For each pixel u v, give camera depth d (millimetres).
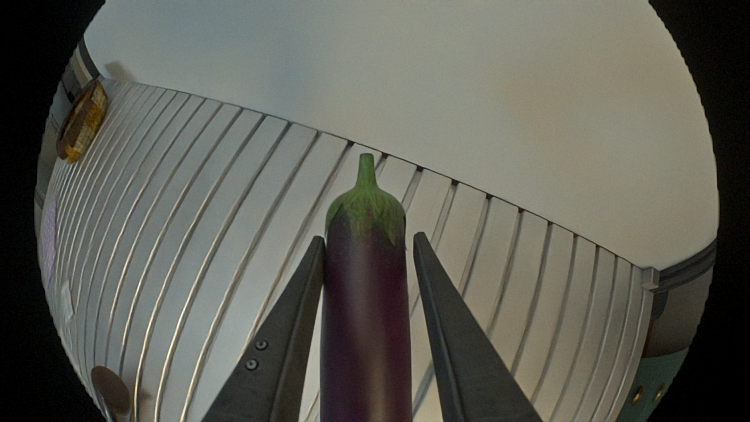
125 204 301
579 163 199
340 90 256
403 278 99
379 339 88
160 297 259
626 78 107
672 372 293
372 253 93
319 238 108
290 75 259
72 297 230
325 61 224
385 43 184
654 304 889
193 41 243
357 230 93
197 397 216
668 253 207
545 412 215
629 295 264
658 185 153
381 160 341
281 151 331
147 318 245
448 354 56
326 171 321
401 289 97
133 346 227
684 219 148
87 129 318
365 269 92
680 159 112
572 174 215
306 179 316
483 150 250
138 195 307
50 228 260
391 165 325
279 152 330
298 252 285
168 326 245
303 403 226
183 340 241
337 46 203
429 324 76
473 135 238
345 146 335
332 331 92
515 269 281
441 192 313
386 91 234
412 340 254
